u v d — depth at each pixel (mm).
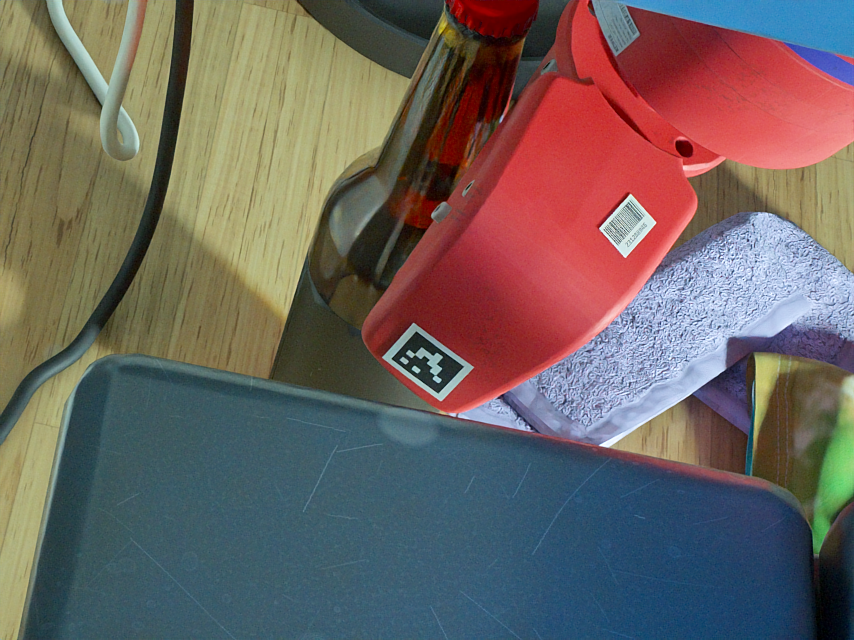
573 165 645
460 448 518
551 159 642
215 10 1022
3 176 946
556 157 643
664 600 502
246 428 512
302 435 514
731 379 936
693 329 925
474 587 497
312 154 980
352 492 506
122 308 915
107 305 902
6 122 964
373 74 1014
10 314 904
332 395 524
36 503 854
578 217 639
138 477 500
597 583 502
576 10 677
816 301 950
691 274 933
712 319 928
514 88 1010
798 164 640
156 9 1017
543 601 497
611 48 630
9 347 895
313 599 489
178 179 960
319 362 812
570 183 642
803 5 233
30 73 983
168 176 888
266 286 933
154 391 514
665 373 915
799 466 897
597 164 648
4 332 899
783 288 935
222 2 1026
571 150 646
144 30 1008
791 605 508
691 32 605
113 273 925
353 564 495
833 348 946
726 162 1015
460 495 511
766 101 607
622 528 512
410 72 1010
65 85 982
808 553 521
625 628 496
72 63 990
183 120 980
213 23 1017
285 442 512
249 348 913
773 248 949
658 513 516
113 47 999
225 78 999
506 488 514
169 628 479
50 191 945
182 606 483
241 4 1027
